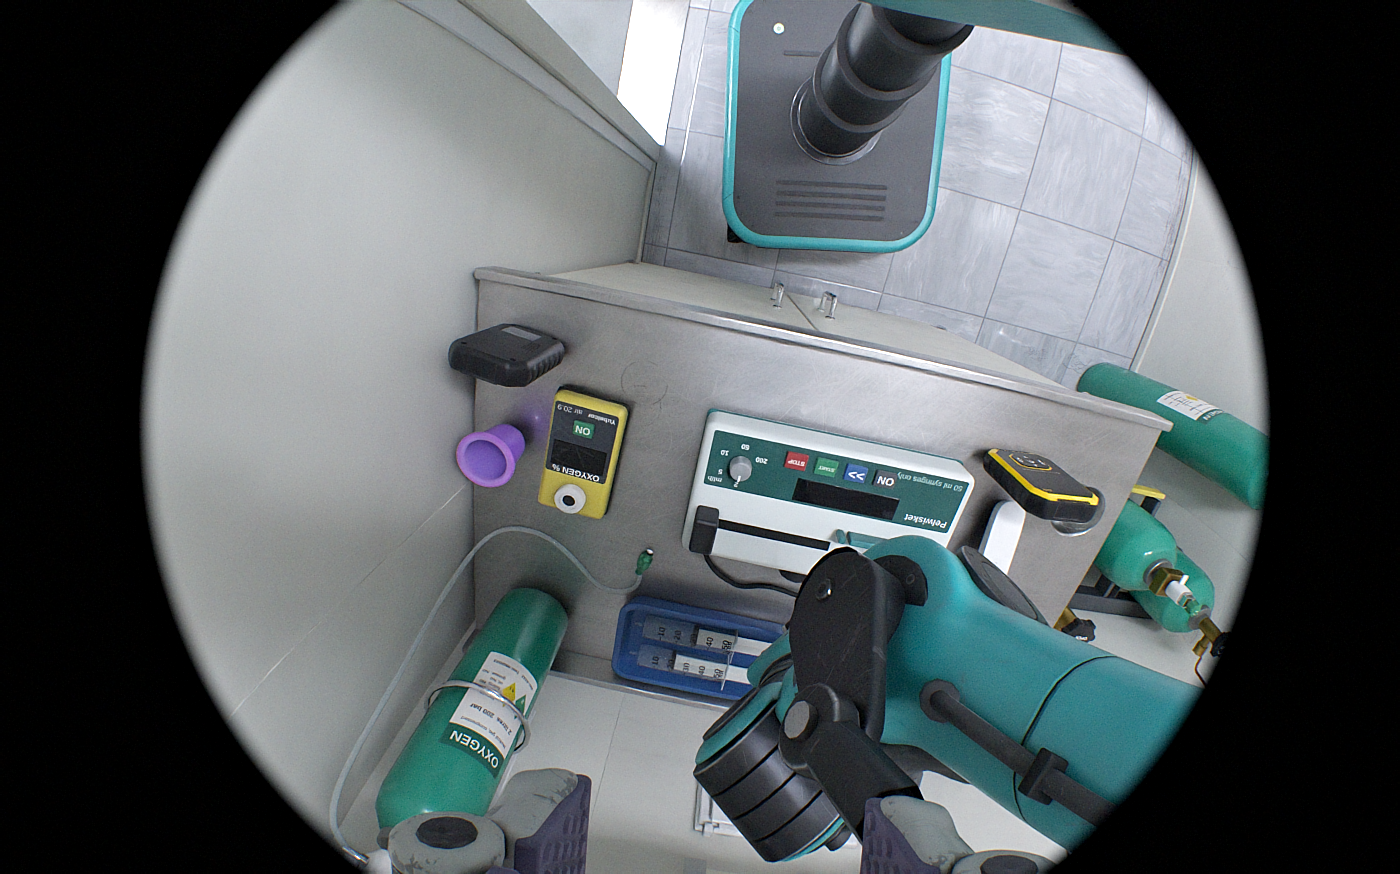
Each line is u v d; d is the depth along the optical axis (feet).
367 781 1.499
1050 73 3.550
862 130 2.529
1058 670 0.385
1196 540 3.287
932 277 4.261
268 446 0.955
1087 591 3.323
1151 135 3.595
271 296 0.885
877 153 3.258
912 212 3.377
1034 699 0.381
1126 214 3.885
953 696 0.445
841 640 0.531
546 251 2.292
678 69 3.824
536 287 1.605
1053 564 1.874
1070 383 4.481
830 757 0.368
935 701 0.436
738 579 2.008
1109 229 3.951
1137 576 2.644
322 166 0.924
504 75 1.527
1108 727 0.313
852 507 1.617
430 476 1.684
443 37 1.167
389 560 1.512
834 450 1.566
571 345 1.708
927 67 1.716
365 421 1.277
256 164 0.755
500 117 1.584
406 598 1.655
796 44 3.048
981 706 0.419
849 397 1.696
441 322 1.554
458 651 2.135
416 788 1.212
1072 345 4.353
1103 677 0.352
